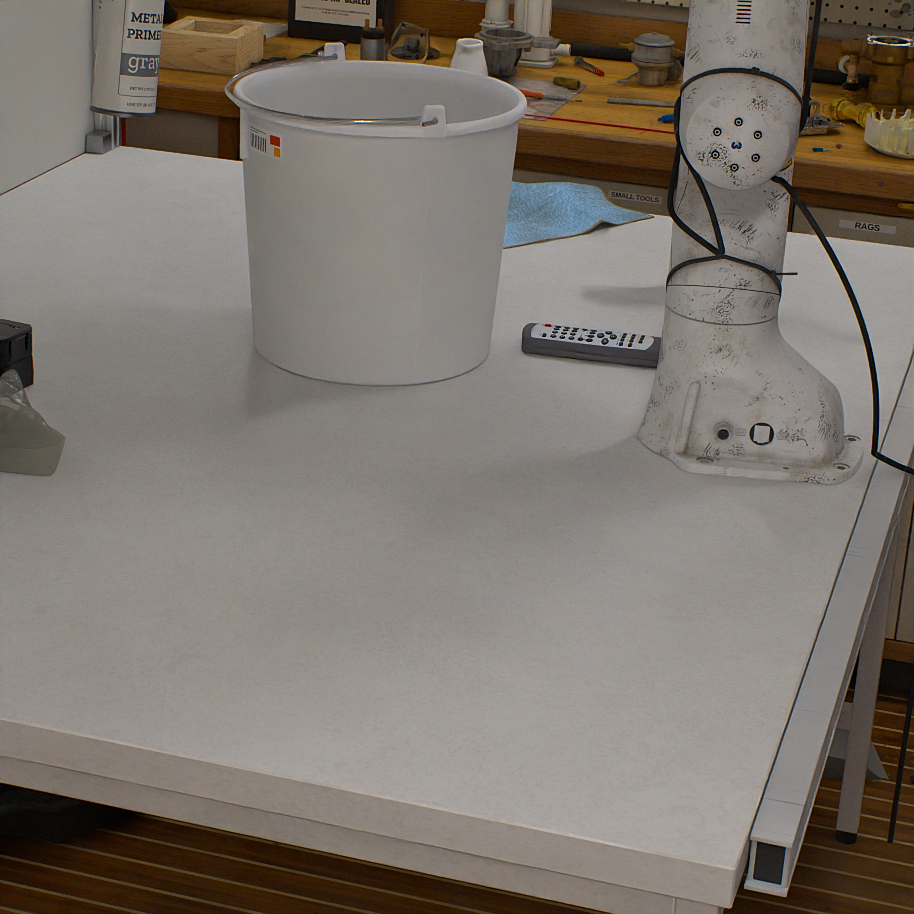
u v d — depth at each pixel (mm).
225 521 1921
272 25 3946
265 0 4007
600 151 3293
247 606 1767
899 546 3414
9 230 2709
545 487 2028
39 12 2882
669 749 1584
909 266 2755
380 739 1577
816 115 3392
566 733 1598
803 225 3276
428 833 1504
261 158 2206
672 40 3633
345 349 2238
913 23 3670
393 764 1545
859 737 3068
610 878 1472
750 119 1912
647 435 2135
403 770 1538
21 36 2844
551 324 2472
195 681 1644
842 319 2541
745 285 2044
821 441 2076
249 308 2472
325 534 1906
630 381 2308
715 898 1453
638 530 1947
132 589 1786
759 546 1927
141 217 2791
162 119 3533
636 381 2309
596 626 1764
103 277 2552
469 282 2251
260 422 2146
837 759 3293
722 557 1901
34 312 2422
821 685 1694
